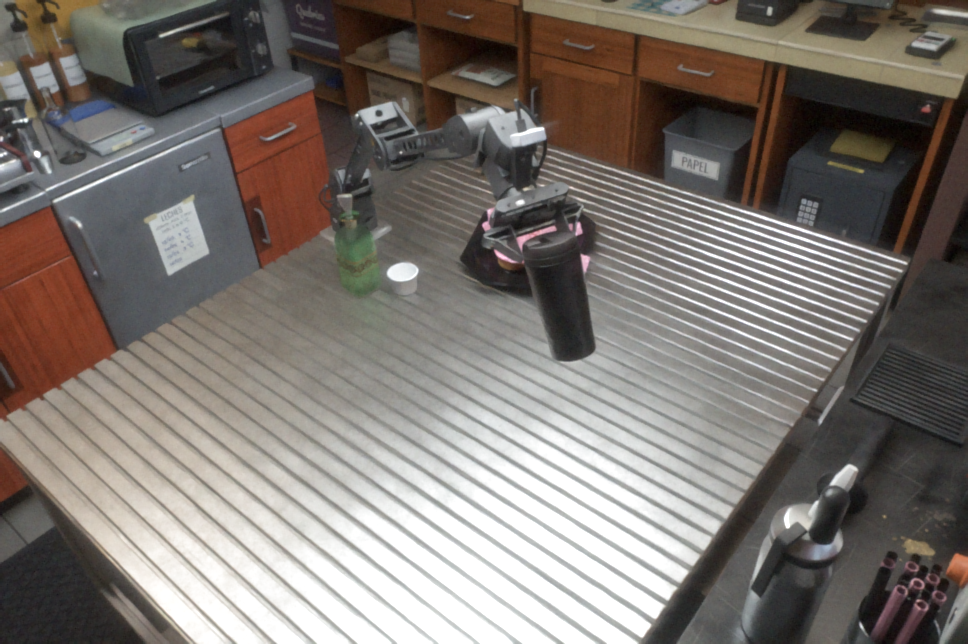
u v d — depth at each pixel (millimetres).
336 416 1509
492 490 1349
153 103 2262
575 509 1308
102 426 1535
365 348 1660
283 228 2665
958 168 2372
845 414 1256
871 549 1062
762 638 946
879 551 1059
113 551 1290
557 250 1049
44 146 2199
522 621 1156
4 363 2084
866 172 2646
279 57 4357
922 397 1265
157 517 1339
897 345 1363
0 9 2267
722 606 1008
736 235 1926
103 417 1537
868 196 2624
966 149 2331
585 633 1149
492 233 1091
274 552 1272
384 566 1241
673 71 2798
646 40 2803
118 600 1842
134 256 2264
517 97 3477
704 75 2690
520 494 1338
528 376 1567
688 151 3037
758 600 921
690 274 1807
